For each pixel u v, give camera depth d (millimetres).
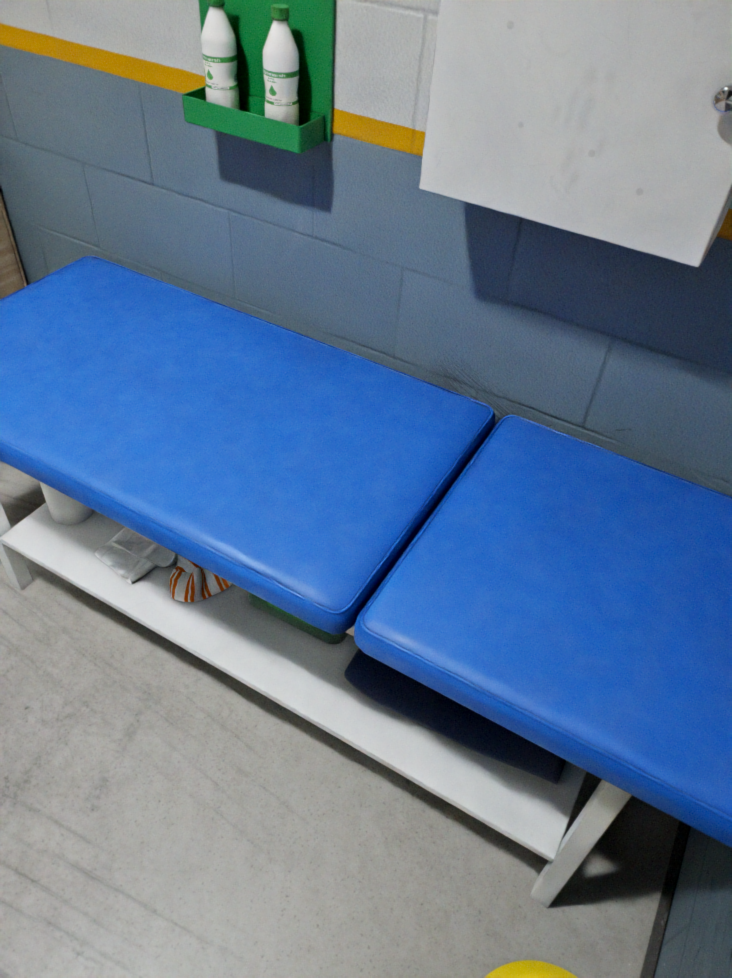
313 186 1512
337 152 1438
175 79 1528
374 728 1525
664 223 1050
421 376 1666
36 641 1879
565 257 1330
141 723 1735
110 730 1719
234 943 1424
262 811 1605
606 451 1480
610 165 1041
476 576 1213
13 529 1857
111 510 1318
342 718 1537
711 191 996
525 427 1506
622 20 933
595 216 1093
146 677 1823
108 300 1763
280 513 1291
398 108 1323
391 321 1616
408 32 1237
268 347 1654
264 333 1698
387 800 1638
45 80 1711
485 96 1071
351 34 1287
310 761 1692
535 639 1131
